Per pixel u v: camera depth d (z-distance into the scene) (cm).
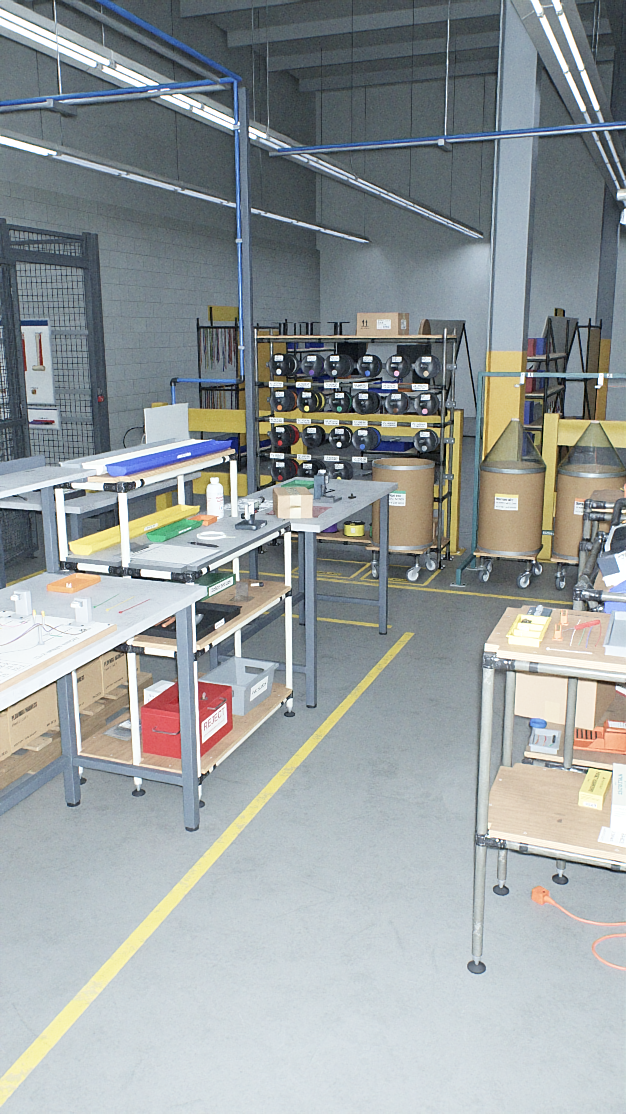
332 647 494.2
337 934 259.6
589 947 254.1
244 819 320.5
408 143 640.3
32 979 242.4
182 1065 213.9
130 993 237.0
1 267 638.3
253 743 379.6
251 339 498.5
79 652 236.2
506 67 623.2
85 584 294.6
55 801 333.5
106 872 289.7
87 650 237.9
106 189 1168.1
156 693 374.3
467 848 302.4
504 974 243.5
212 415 750.7
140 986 239.5
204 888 281.2
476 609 560.8
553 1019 227.8
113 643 248.8
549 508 668.5
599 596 259.3
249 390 504.6
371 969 245.5
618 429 642.1
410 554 619.0
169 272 1310.7
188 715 302.8
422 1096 205.1
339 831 312.8
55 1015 229.7
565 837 230.1
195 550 331.1
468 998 234.9
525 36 615.0
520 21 614.1
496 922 264.8
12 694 211.2
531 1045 219.6
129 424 1246.2
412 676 452.5
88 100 518.8
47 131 1054.0
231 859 296.5
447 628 525.2
